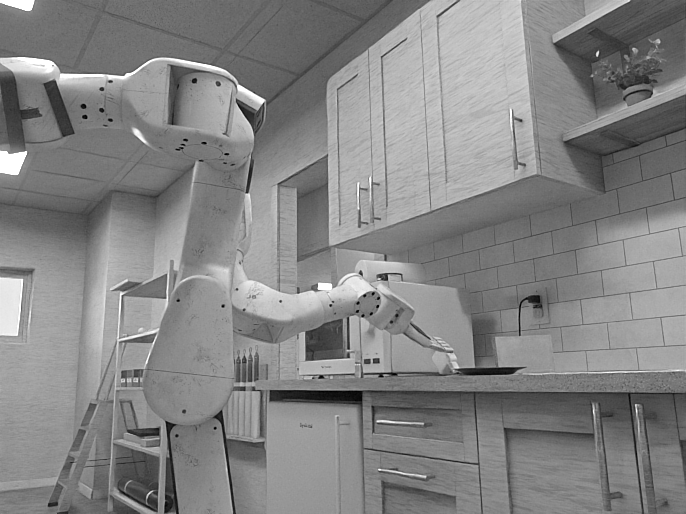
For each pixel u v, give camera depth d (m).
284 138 3.402
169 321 1.027
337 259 4.882
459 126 1.771
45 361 5.483
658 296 1.527
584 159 1.650
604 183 1.688
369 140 2.139
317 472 1.686
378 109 2.112
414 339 1.515
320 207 5.191
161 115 0.923
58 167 4.624
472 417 1.228
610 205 1.665
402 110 2.009
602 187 1.678
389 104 2.074
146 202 5.344
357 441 1.547
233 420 3.409
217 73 0.971
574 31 1.599
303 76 3.287
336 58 3.011
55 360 5.533
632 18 1.545
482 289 2.027
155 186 5.115
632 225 1.605
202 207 1.132
